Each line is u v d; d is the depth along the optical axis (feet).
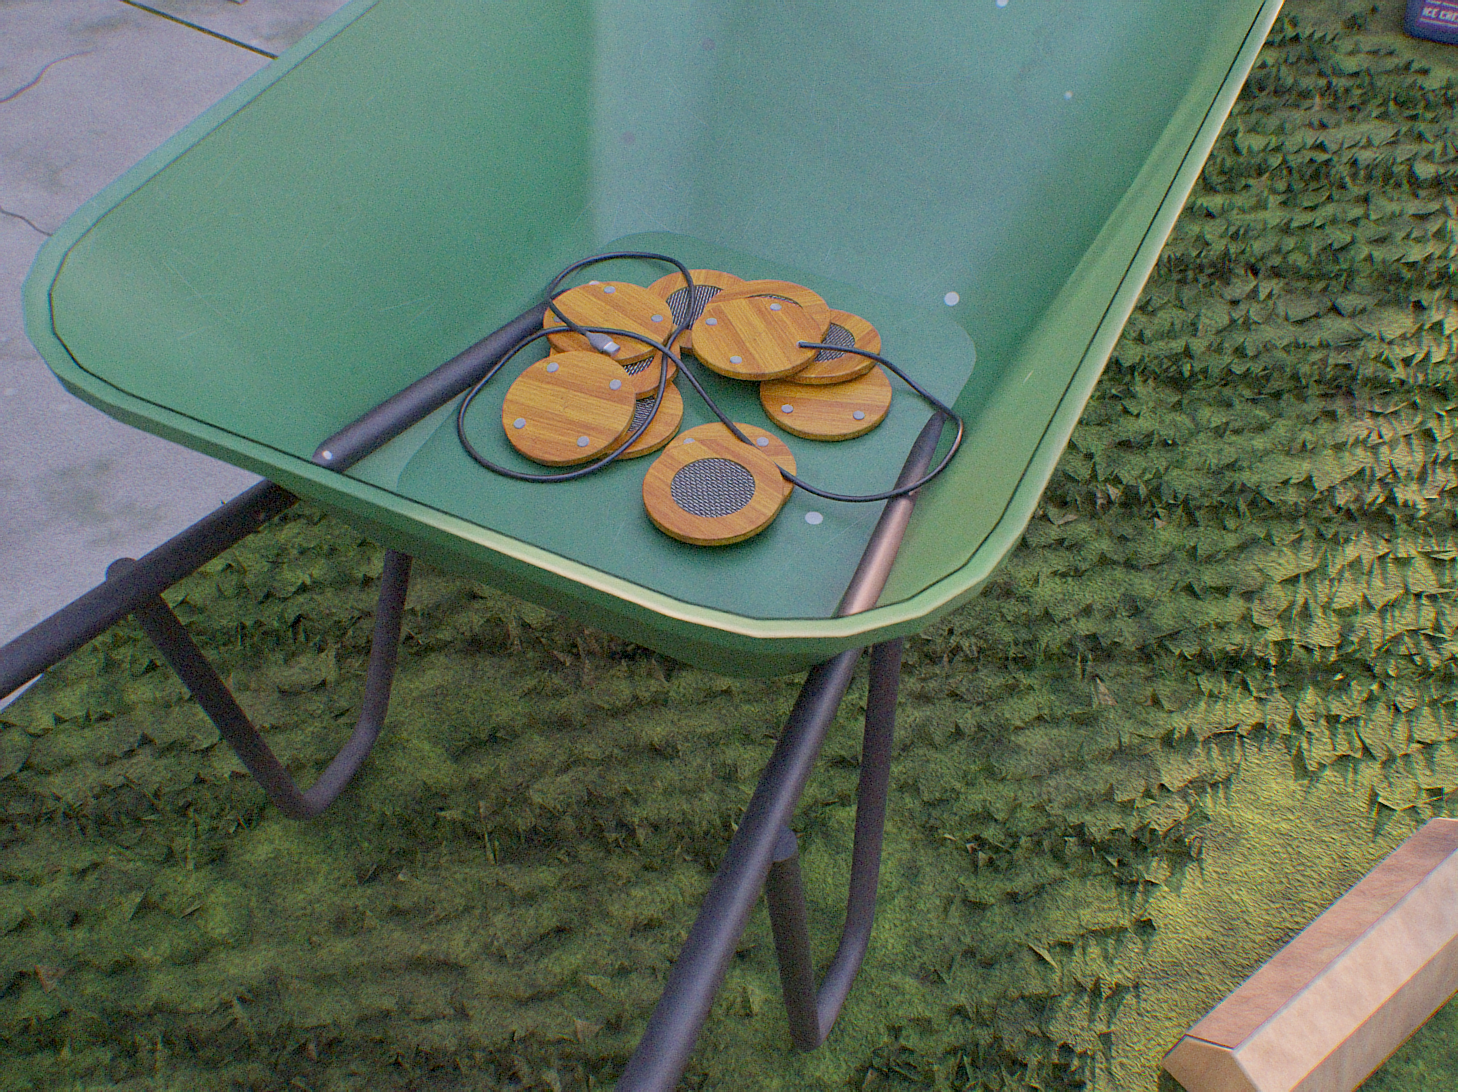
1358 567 5.167
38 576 5.025
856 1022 4.067
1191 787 4.580
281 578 5.057
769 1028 4.051
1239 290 6.168
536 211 4.290
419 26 3.904
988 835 4.456
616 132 4.510
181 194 3.343
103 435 5.470
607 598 2.539
